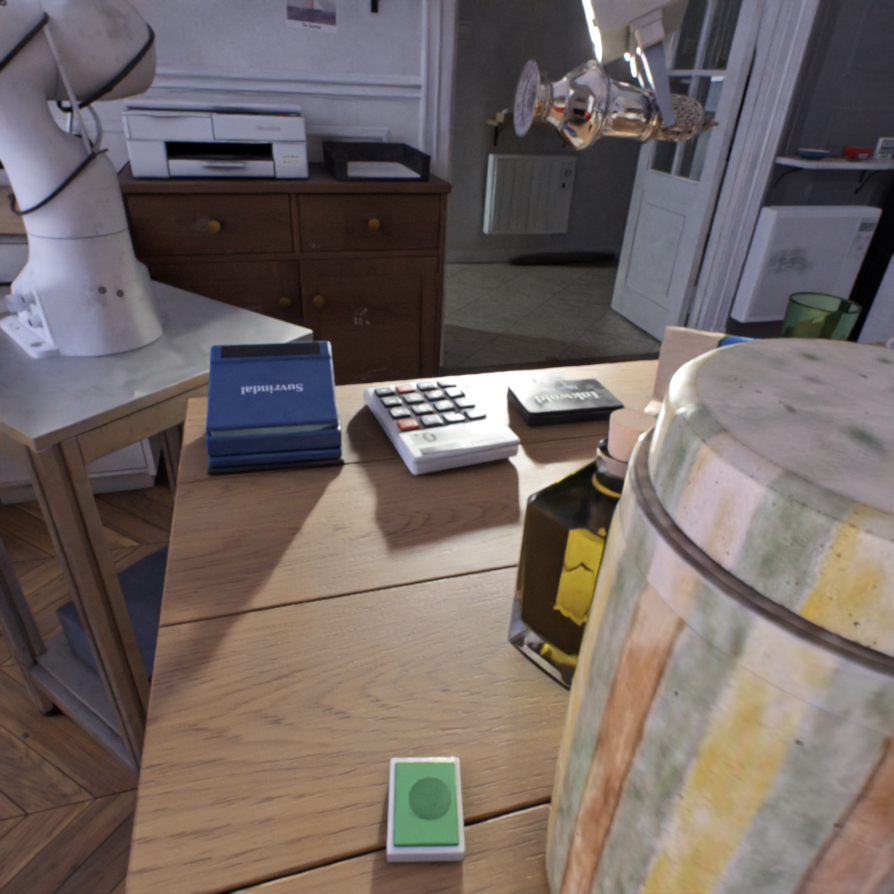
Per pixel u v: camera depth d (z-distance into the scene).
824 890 0.147
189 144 1.688
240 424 0.512
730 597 0.134
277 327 0.892
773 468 0.129
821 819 0.138
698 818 0.159
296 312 1.741
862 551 0.115
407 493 0.514
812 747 0.131
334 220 1.646
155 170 1.508
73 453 0.646
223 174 1.551
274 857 0.272
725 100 2.402
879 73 2.351
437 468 0.535
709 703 0.145
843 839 0.138
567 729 0.224
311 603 0.403
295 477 0.527
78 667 1.063
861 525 0.116
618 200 4.167
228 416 0.515
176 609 0.394
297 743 0.319
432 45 1.881
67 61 0.652
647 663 0.161
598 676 0.188
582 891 0.219
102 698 1.014
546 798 0.300
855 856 0.139
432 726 0.330
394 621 0.393
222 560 0.434
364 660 0.366
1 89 0.622
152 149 1.485
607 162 4.014
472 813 0.292
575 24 3.553
